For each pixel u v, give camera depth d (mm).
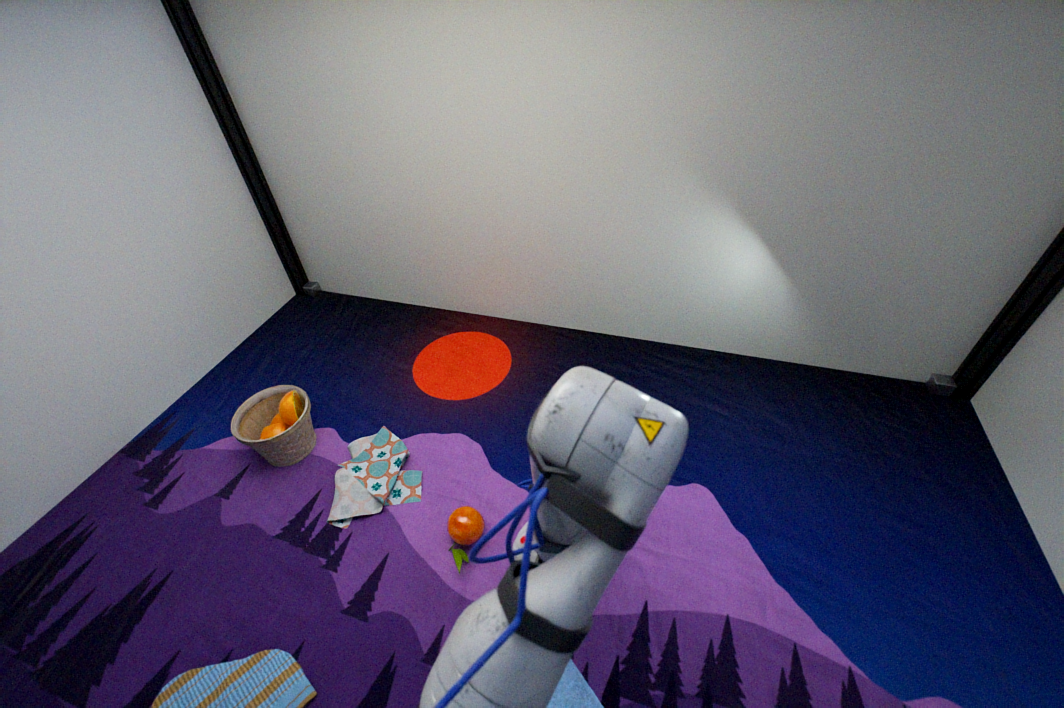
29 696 776
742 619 793
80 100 975
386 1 974
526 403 1185
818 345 1175
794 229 1016
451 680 348
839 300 1085
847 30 786
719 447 1052
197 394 1279
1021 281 946
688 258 1135
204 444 1148
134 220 1102
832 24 787
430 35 990
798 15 793
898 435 1044
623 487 334
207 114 1225
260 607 856
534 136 1061
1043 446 880
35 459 997
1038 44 732
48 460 1019
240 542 952
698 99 916
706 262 1127
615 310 1298
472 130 1096
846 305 1088
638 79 926
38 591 904
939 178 878
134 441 1169
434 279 1429
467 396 1214
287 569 905
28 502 998
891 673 726
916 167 878
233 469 1088
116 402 1127
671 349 1297
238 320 1412
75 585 908
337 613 840
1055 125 785
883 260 1000
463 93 1047
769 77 859
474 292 1413
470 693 337
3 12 853
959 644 749
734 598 819
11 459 960
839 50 806
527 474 1032
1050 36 723
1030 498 889
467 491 1010
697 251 1117
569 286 1294
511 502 985
